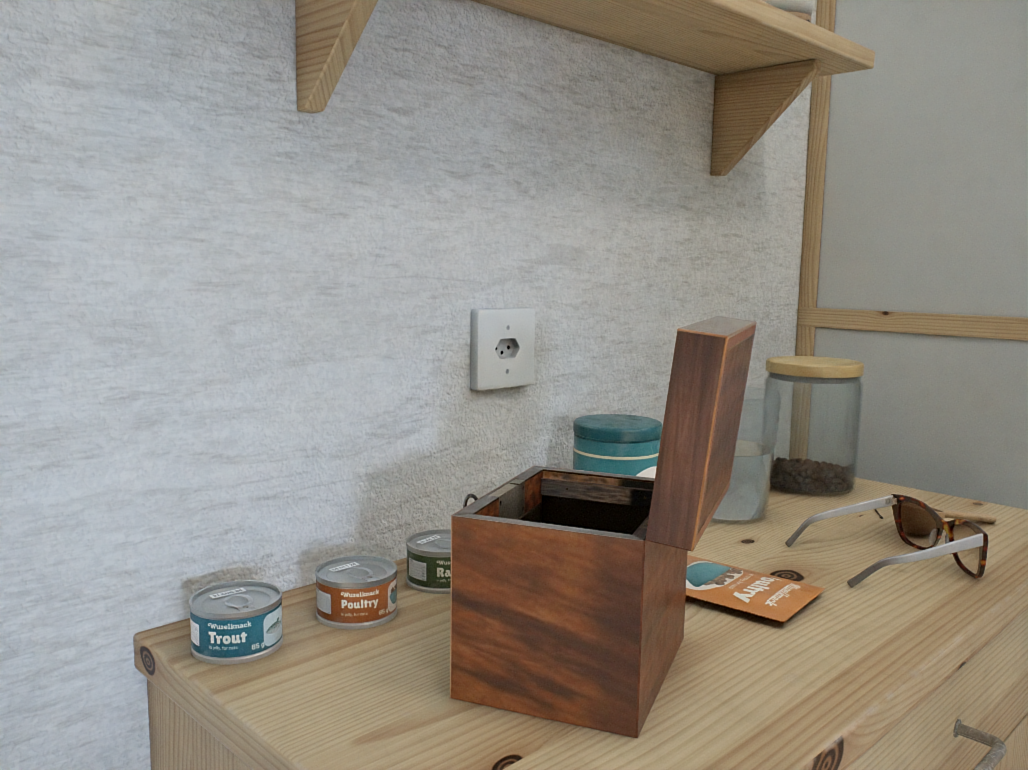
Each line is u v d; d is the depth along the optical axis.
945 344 1.205
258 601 0.641
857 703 0.573
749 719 0.550
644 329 1.082
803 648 0.656
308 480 0.762
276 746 0.512
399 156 0.792
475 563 0.551
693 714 0.555
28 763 0.622
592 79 0.965
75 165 0.601
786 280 1.321
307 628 0.677
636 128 1.028
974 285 1.172
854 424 1.308
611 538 0.516
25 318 0.590
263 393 0.722
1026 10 1.101
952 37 1.166
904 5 1.206
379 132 0.774
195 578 0.697
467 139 0.847
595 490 0.668
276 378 0.729
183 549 0.687
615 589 0.519
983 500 1.186
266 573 0.742
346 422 0.783
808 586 0.763
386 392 0.811
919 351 1.231
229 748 0.555
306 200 0.730
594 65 0.964
